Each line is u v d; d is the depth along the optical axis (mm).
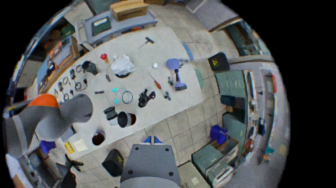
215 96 1451
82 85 536
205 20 635
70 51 364
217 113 1579
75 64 461
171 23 880
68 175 997
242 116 1120
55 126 259
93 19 272
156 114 679
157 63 556
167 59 550
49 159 1483
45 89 420
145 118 680
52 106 235
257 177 554
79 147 692
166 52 529
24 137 75
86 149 707
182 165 1768
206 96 1434
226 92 1166
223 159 1214
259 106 712
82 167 1640
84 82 516
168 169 102
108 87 576
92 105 591
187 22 843
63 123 325
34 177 717
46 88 424
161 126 1522
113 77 557
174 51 528
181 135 1625
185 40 1042
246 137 960
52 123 239
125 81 578
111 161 1497
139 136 1536
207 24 710
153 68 559
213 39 982
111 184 1877
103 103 607
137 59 532
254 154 1008
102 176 1764
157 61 551
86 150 710
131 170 99
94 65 454
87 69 409
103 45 451
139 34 453
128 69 492
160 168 104
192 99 670
